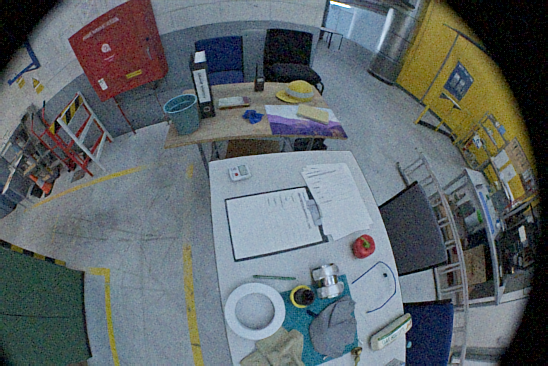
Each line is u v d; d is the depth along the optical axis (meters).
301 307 0.433
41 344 0.332
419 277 1.129
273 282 0.509
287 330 0.447
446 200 1.022
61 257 1.174
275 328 0.423
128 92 1.316
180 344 0.990
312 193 0.621
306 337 0.435
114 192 1.478
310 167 0.668
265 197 0.613
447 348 0.262
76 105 0.943
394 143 1.808
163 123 1.863
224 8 0.736
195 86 0.610
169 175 1.535
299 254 0.542
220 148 1.652
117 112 1.497
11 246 0.438
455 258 0.942
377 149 1.723
